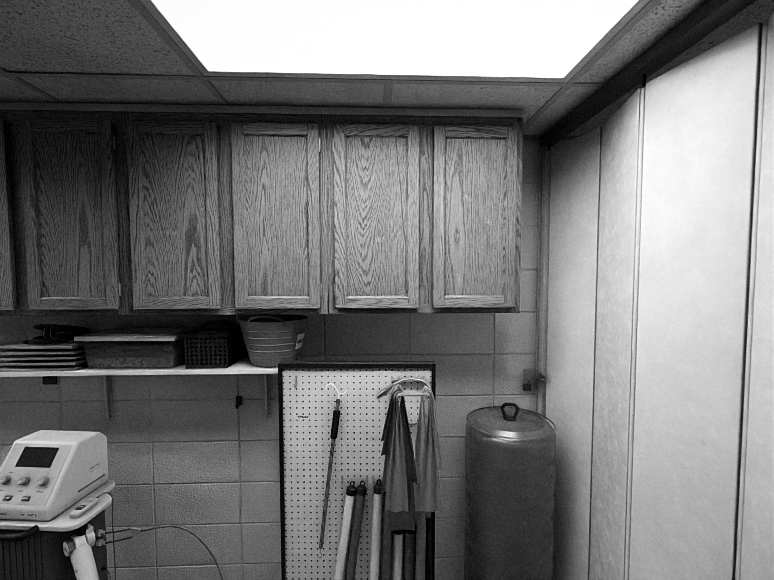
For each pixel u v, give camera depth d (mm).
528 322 1845
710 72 957
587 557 1554
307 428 1533
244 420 1816
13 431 1777
